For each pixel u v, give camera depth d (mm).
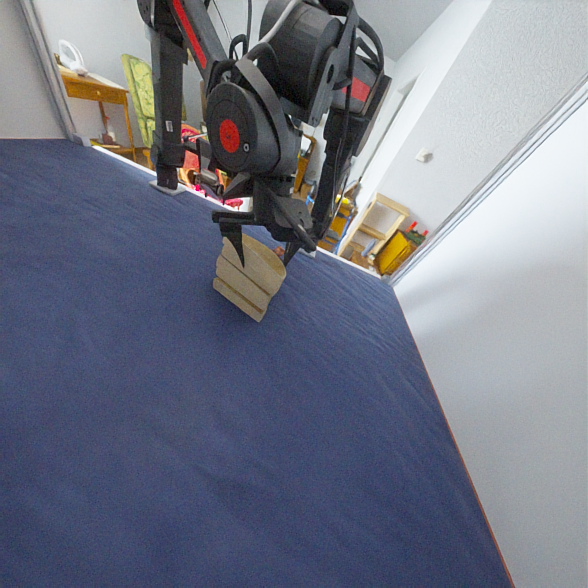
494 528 298
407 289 701
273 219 204
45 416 208
